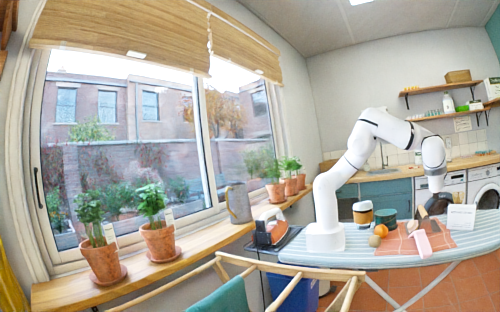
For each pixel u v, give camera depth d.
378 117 0.540
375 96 2.309
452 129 1.763
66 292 0.284
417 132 0.474
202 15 1.012
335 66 2.560
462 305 0.606
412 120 1.866
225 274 0.606
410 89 1.845
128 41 0.635
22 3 0.201
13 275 0.172
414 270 1.309
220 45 1.129
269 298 1.291
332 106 2.635
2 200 0.230
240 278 0.491
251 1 1.480
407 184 1.666
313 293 1.169
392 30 1.937
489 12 0.857
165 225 0.670
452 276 0.957
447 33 1.601
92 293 0.324
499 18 0.750
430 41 1.779
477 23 1.198
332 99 2.627
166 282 0.696
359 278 0.403
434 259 0.400
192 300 0.775
